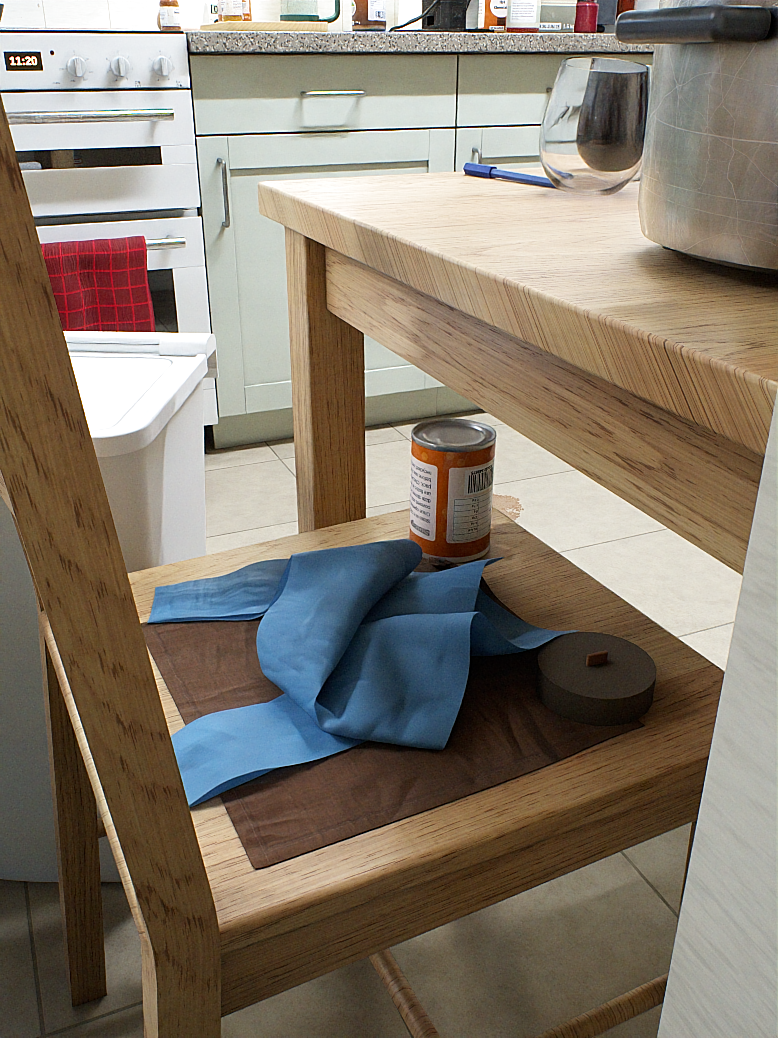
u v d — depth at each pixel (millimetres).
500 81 2161
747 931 267
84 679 399
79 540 374
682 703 664
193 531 1072
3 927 1049
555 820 571
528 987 981
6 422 344
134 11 2320
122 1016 952
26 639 929
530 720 646
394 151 2129
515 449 2313
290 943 531
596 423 536
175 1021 503
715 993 287
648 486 502
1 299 327
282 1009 959
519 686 681
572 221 700
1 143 309
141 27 2340
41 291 332
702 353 393
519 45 2104
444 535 834
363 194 835
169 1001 495
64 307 1878
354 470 1000
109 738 416
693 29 437
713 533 462
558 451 577
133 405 901
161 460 920
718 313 453
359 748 620
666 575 1755
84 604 386
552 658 672
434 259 596
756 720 249
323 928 538
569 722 644
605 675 654
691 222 503
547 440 587
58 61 1786
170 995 494
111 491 851
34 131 1806
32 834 1059
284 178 2064
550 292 493
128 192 1915
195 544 1087
